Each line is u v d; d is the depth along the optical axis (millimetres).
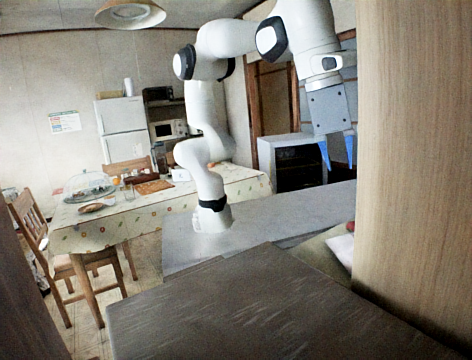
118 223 1267
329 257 481
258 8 2913
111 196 1402
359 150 325
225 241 956
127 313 346
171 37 3485
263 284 381
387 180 300
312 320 303
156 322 326
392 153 287
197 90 892
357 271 369
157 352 280
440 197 249
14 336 141
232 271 421
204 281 403
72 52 2915
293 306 330
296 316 313
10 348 130
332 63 396
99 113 2654
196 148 941
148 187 1643
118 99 2724
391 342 255
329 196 1275
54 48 2804
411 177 273
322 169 2055
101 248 1213
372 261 342
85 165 3250
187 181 1705
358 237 356
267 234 973
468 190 224
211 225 1029
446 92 222
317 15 401
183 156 932
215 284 393
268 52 493
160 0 2521
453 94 217
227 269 428
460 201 232
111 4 1231
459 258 241
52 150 3017
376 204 320
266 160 2112
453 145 228
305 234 950
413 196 275
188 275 422
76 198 1561
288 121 4656
